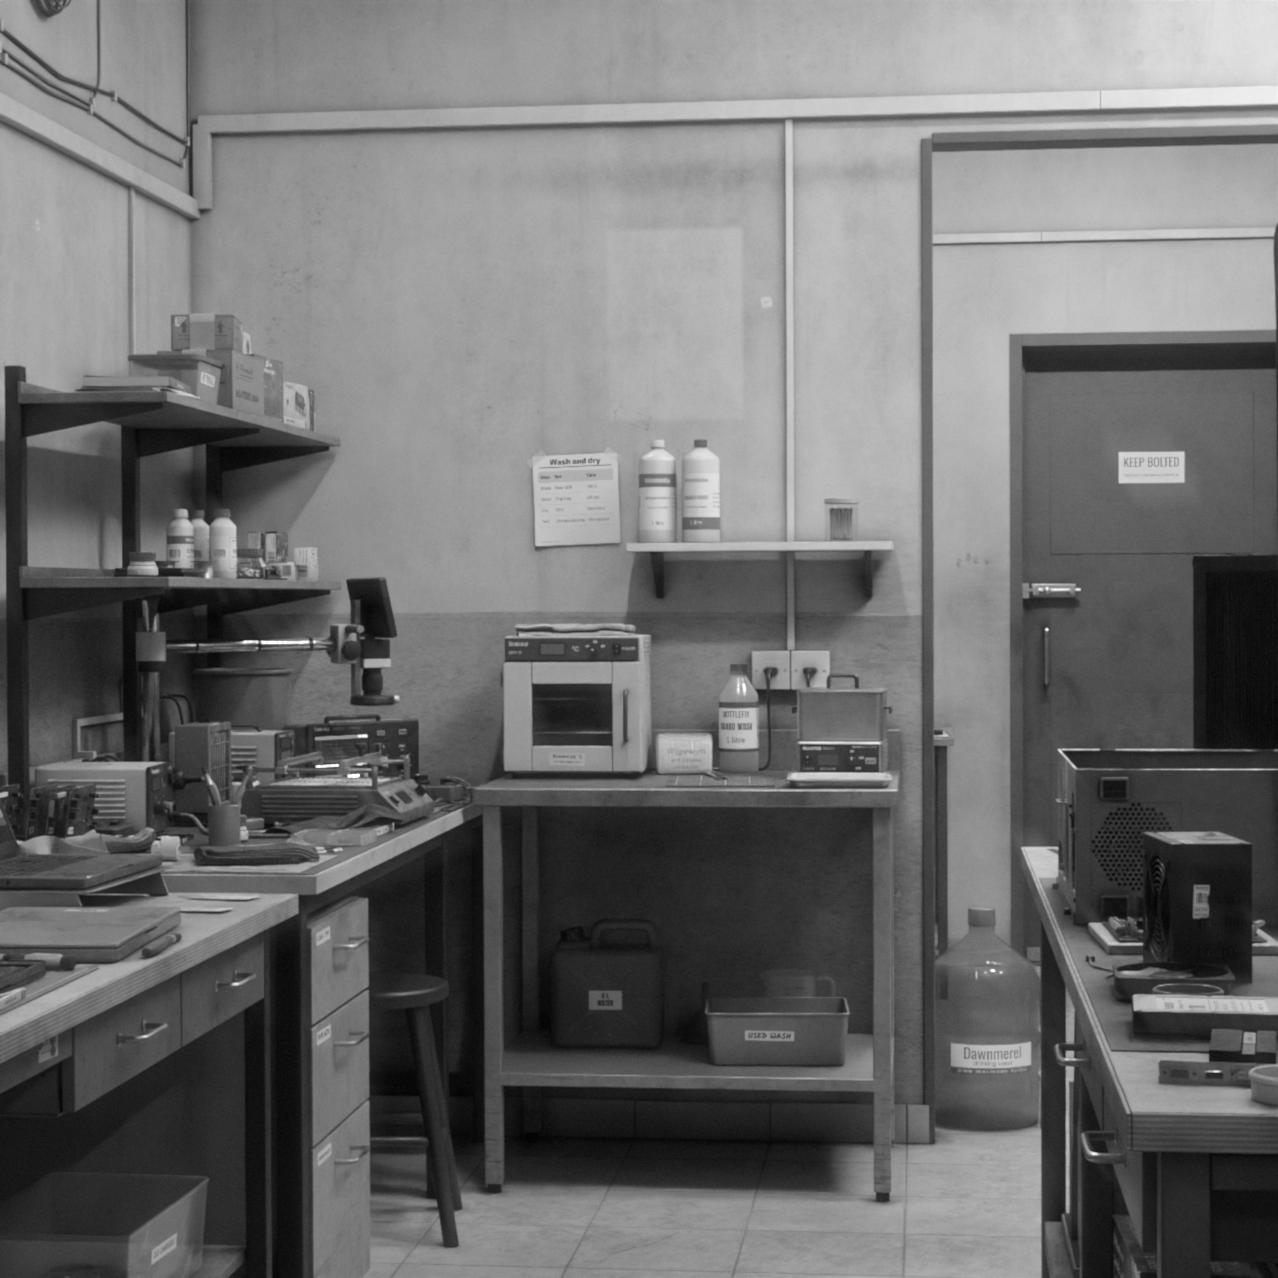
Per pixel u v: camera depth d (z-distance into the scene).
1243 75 5.439
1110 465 8.243
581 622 5.619
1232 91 5.420
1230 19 5.440
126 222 5.242
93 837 3.996
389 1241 4.722
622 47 5.590
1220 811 3.173
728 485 5.578
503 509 5.635
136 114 5.311
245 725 5.082
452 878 5.661
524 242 5.621
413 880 5.671
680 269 5.582
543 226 5.616
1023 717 8.268
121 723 5.199
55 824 4.252
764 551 5.484
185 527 4.872
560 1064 5.180
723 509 5.580
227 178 5.695
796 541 5.562
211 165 5.692
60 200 4.840
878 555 5.543
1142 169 8.115
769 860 5.580
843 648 5.554
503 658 5.640
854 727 5.243
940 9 5.510
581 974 5.351
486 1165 5.095
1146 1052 2.312
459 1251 4.647
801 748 5.261
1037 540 8.275
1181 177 8.102
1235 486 8.199
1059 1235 4.069
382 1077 5.607
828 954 5.568
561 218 5.611
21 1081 2.719
